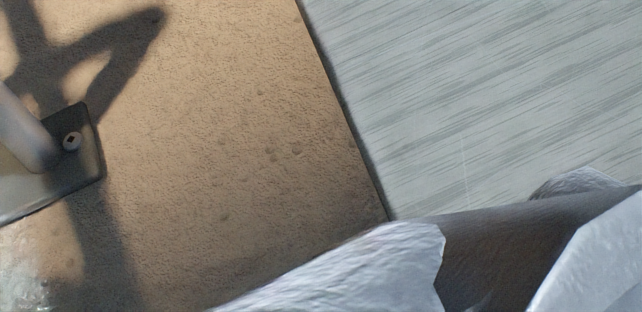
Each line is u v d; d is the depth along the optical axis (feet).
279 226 1.156
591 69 0.806
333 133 1.196
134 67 1.338
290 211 1.162
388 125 0.836
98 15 1.405
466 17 0.866
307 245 1.134
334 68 0.881
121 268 1.191
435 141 0.816
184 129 1.263
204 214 1.194
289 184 1.180
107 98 1.325
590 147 0.773
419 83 0.847
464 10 0.870
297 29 1.288
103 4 1.412
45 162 1.257
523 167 0.782
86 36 1.392
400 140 0.826
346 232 1.128
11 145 1.219
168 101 1.292
